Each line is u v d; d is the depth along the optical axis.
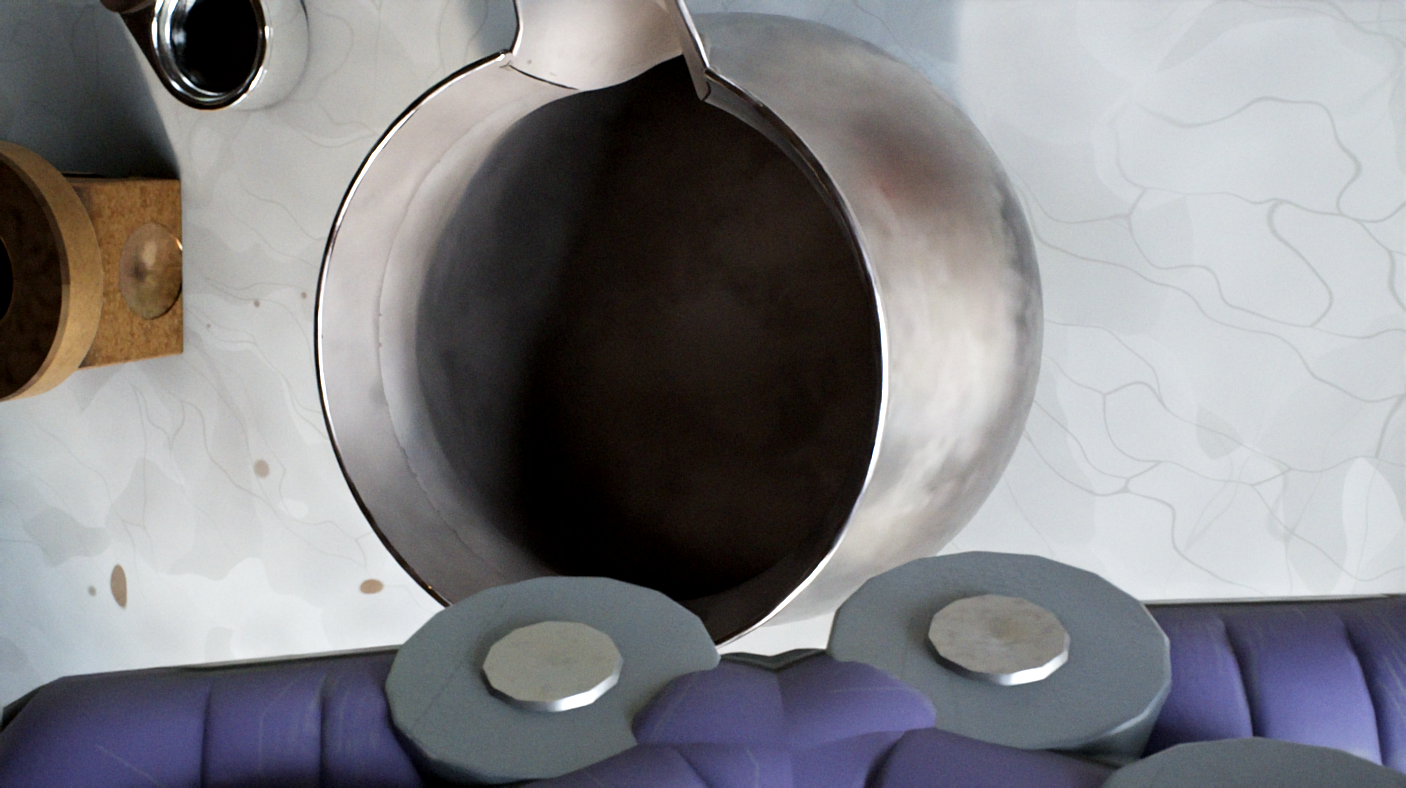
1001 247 0.200
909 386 0.188
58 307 0.276
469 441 0.235
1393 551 0.232
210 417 0.315
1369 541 0.233
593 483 0.252
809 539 0.187
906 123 0.197
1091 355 0.244
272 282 0.303
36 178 0.276
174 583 0.326
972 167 0.201
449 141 0.197
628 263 0.252
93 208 0.287
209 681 0.100
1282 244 0.231
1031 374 0.209
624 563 0.243
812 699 0.093
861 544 0.199
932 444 0.195
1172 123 0.234
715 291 0.250
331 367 0.203
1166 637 0.097
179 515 0.323
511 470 0.243
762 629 0.275
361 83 0.288
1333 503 0.234
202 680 0.101
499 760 0.091
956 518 0.210
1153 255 0.238
